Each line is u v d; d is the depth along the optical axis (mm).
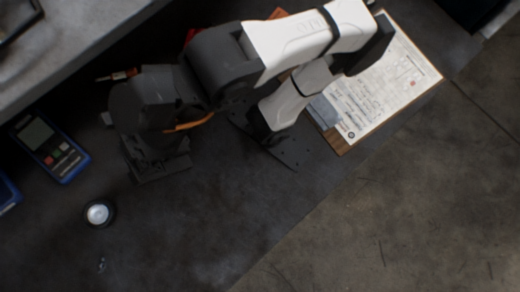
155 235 922
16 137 928
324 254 1774
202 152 973
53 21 576
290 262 1759
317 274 1753
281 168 973
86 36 574
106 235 917
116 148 965
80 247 909
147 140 583
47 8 580
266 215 945
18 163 945
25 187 933
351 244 1790
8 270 890
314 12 552
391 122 1015
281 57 512
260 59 496
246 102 997
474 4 1093
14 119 942
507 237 1833
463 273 1787
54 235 912
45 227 915
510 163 1915
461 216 1845
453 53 1068
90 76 1003
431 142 1920
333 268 1763
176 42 1036
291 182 967
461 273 1786
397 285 1760
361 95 1023
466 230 1831
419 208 1843
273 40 513
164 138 573
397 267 1778
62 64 562
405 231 1816
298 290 1734
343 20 560
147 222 928
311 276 1750
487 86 2002
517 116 1972
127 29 601
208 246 923
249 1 1074
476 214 1850
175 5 1060
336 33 548
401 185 1864
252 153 978
